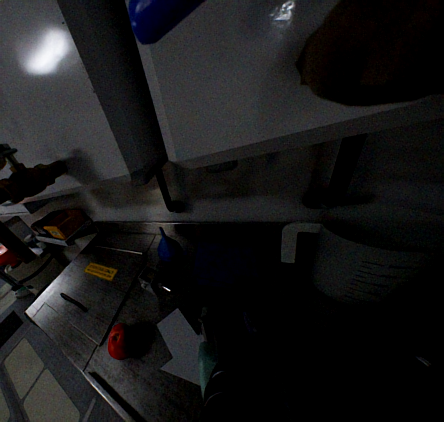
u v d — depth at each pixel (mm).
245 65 78
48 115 162
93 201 749
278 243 416
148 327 366
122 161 153
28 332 1485
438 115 66
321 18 62
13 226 1561
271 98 81
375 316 251
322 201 289
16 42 129
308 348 250
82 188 223
